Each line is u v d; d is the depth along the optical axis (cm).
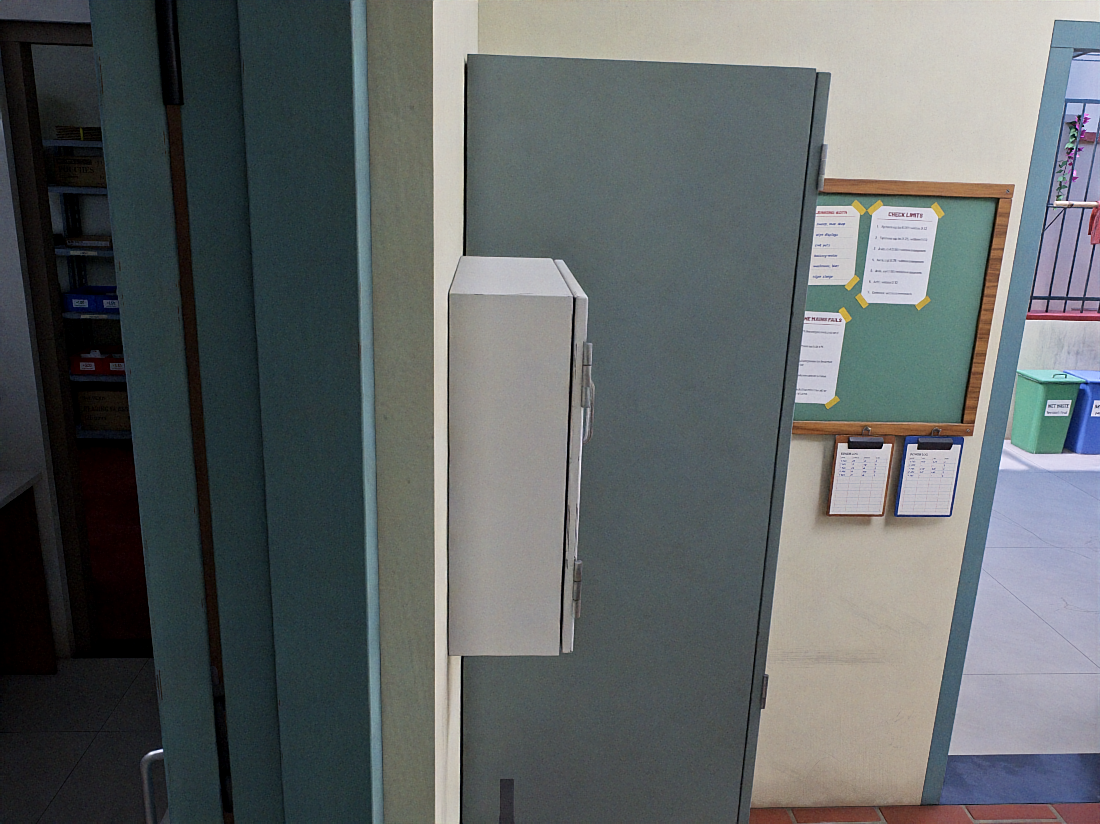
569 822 147.0
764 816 262.7
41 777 268.6
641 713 142.2
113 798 261.0
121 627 353.0
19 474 297.9
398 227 59.0
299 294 53.8
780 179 120.8
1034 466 583.5
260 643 61.3
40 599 312.1
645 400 128.1
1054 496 530.5
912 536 244.8
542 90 115.8
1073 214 778.3
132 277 53.1
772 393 129.0
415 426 62.7
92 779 268.5
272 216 52.5
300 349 54.7
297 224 52.7
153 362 54.8
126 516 457.6
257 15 49.5
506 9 202.3
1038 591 409.5
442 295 71.1
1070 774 285.5
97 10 49.0
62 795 261.5
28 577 309.6
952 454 235.7
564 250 121.6
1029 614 387.9
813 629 250.8
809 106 118.4
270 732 63.2
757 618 138.8
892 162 216.9
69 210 557.2
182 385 55.8
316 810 63.8
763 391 128.8
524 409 82.6
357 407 56.0
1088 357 625.7
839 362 228.6
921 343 228.6
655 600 136.9
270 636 61.2
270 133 51.2
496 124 116.6
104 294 544.7
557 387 82.3
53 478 315.7
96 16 49.0
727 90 117.2
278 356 54.8
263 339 54.4
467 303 79.6
